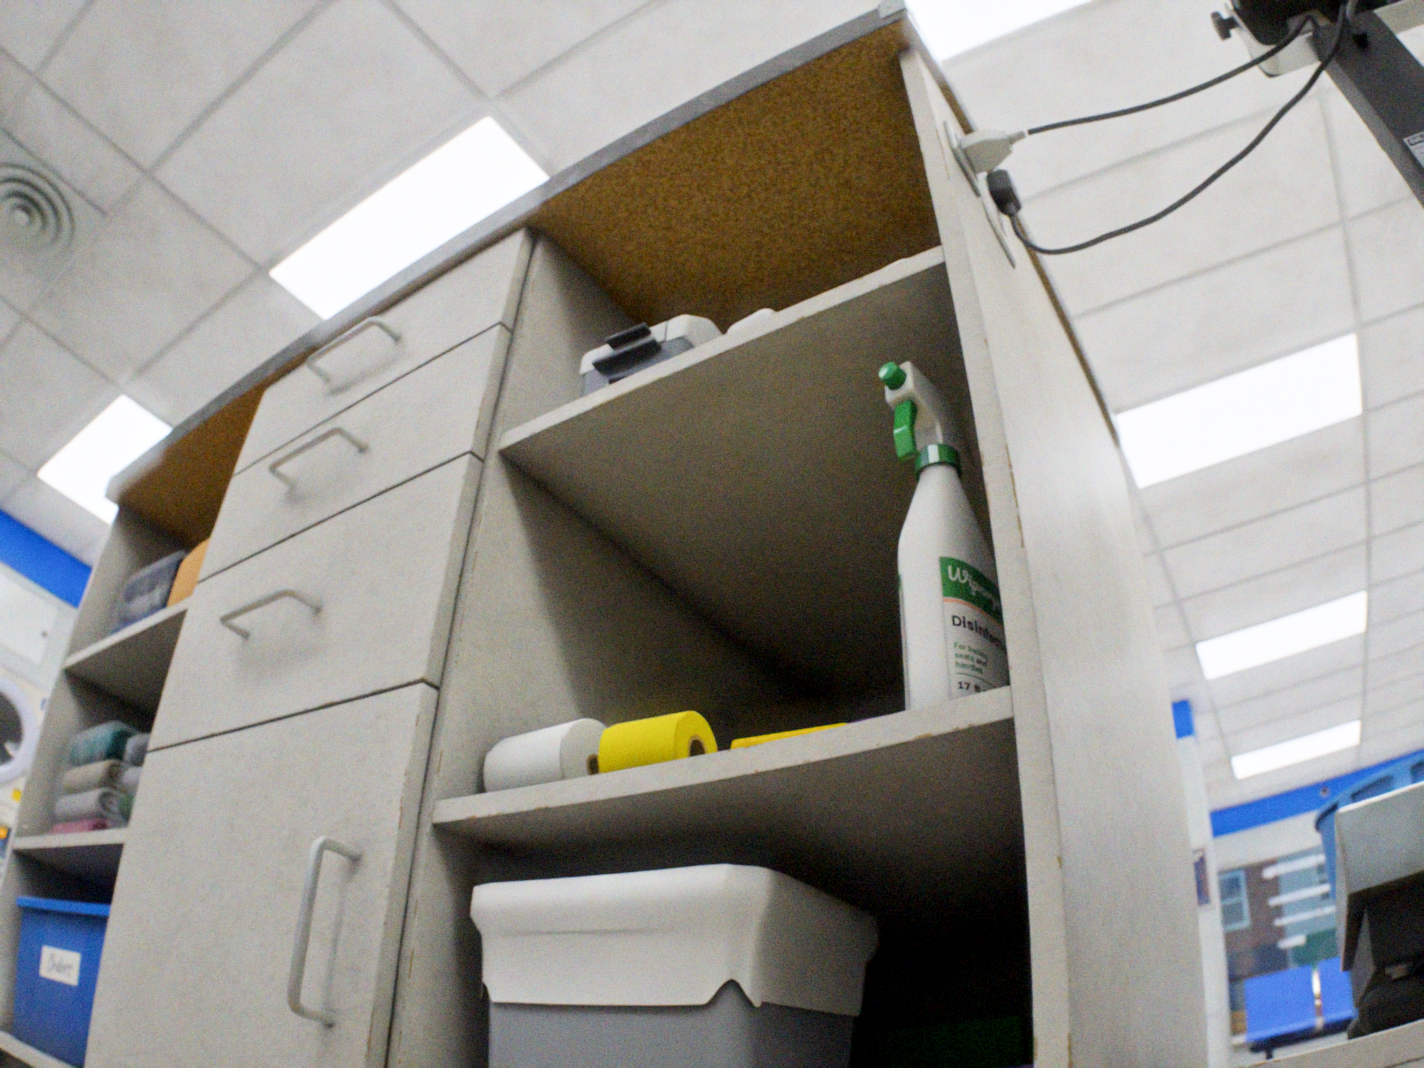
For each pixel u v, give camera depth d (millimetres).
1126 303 3420
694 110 933
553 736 703
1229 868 7956
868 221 1016
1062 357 993
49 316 3697
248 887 738
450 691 743
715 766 570
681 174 982
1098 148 2882
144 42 2645
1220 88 2614
